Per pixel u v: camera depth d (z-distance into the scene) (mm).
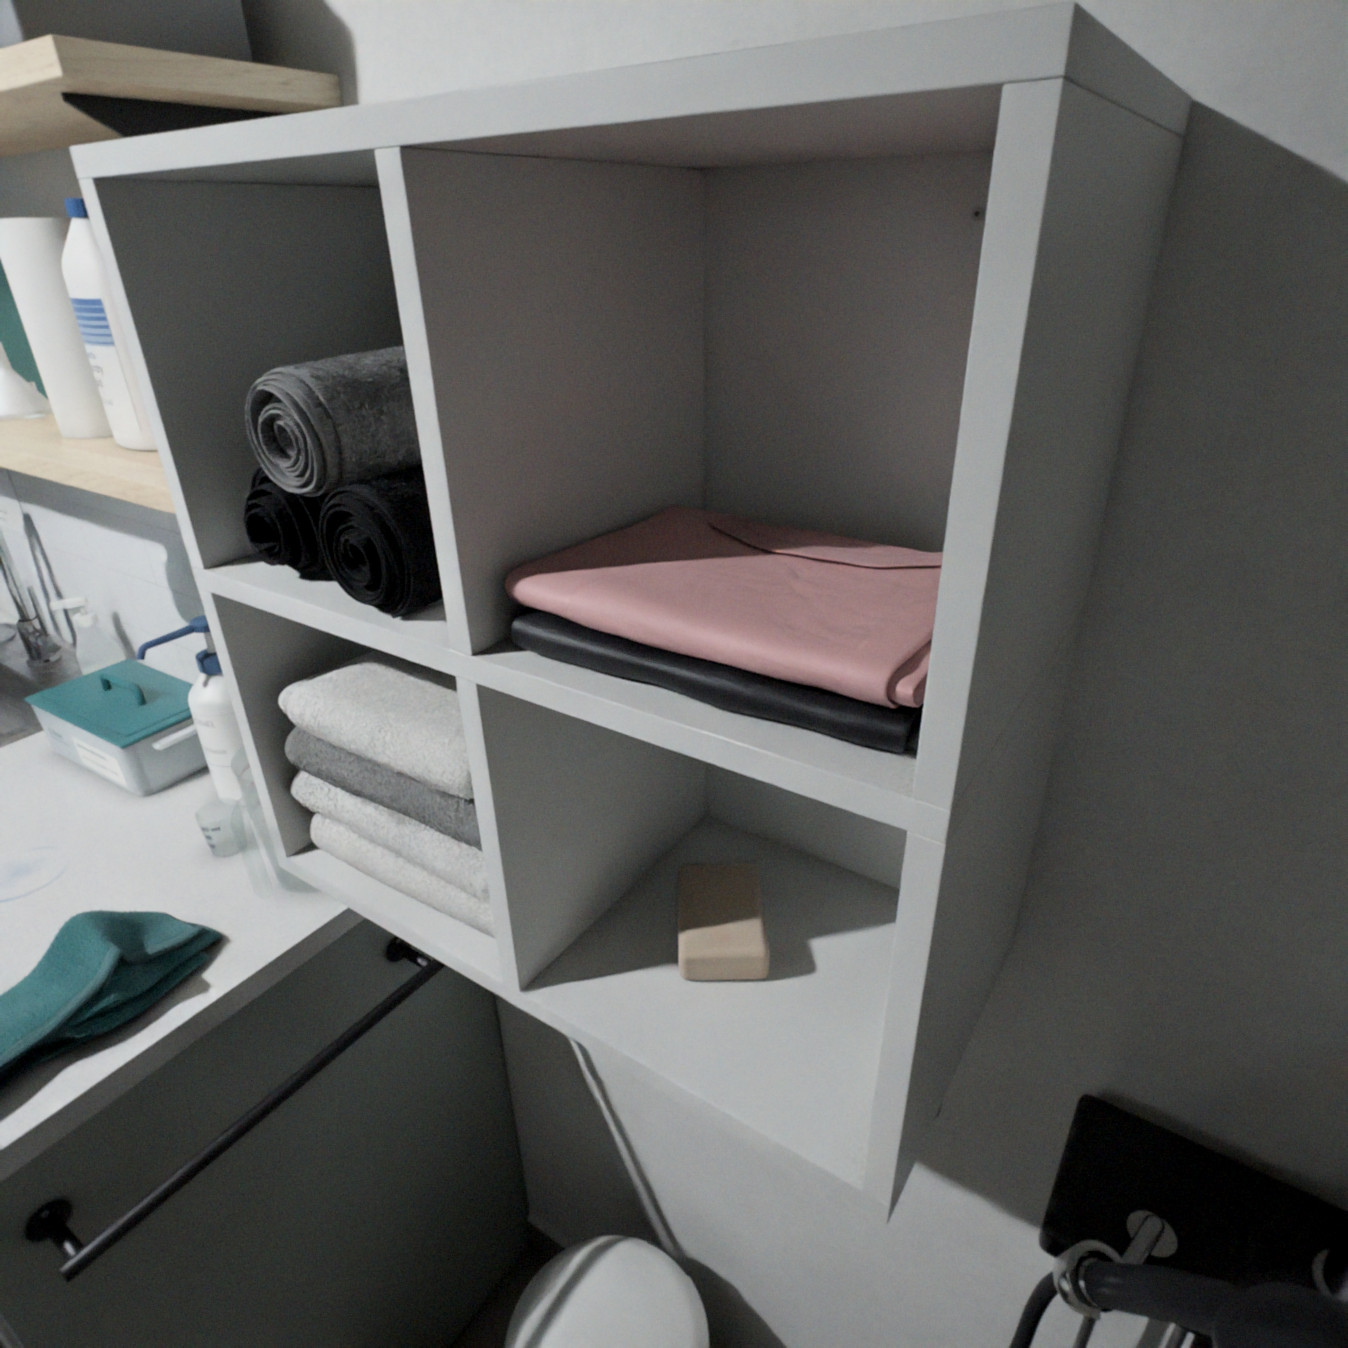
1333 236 432
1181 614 539
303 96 723
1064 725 610
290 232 658
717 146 436
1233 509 502
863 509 622
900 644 408
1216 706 549
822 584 489
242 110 749
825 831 762
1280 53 417
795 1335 1146
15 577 1477
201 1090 866
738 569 511
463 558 494
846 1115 553
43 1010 782
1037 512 370
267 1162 961
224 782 1124
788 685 432
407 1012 1094
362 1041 1039
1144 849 612
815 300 582
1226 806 569
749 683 436
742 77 302
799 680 416
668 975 660
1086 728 602
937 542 601
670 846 793
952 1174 855
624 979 658
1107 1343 826
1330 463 468
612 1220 1317
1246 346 469
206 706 1073
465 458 477
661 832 772
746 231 590
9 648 1605
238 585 645
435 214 424
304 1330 1078
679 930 663
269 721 746
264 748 748
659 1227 1241
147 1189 842
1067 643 544
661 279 582
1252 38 421
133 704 1210
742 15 546
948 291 534
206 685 1077
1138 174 373
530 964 650
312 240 674
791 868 768
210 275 618
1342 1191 630
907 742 402
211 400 640
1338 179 423
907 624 428
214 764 1114
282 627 734
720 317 626
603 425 569
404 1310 1244
